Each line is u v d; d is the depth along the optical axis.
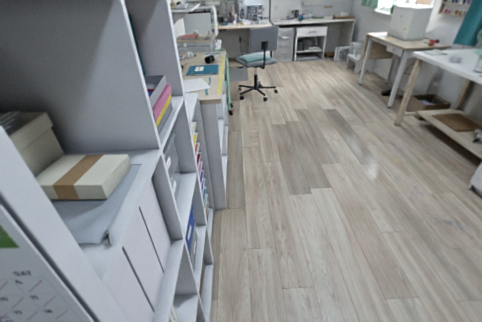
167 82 0.904
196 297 1.027
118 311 0.392
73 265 0.295
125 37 0.492
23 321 0.323
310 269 1.518
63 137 0.612
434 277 1.447
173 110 0.829
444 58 2.275
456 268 1.485
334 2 5.251
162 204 0.746
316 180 2.185
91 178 0.481
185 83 1.684
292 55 5.528
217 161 1.693
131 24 0.783
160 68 0.876
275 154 2.536
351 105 3.424
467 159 2.340
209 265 1.529
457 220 1.771
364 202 1.950
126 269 0.508
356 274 1.481
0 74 0.526
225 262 1.579
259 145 2.687
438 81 3.109
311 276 1.483
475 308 1.304
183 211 0.940
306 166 2.353
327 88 3.985
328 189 2.087
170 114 0.804
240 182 2.204
